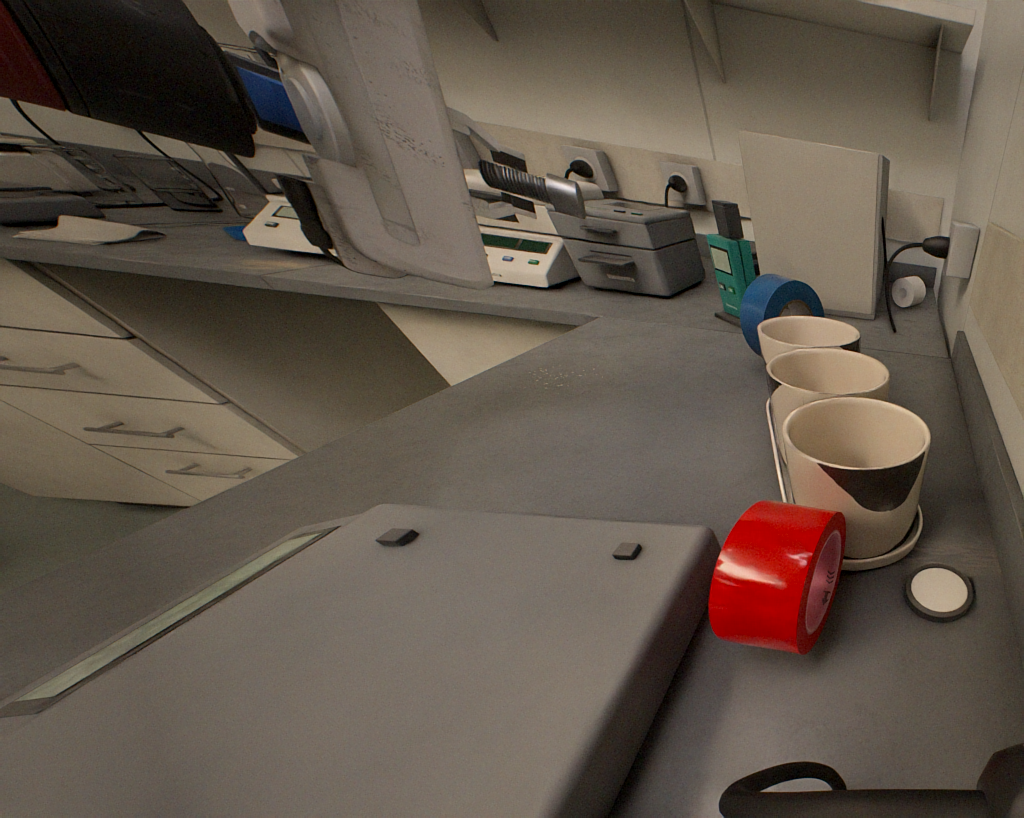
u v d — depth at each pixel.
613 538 0.251
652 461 0.405
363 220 0.271
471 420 0.418
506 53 0.857
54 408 0.873
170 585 0.249
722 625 0.209
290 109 0.252
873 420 0.335
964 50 0.858
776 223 0.740
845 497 0.265
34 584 0.239
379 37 0.244
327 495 0.319
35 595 0.235
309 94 0.235
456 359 0.788
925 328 0.886
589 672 0.188
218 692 0.163
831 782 0.184
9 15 0.166
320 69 0.234
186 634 0.178
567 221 0.698
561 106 0.920
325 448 0.359
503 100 0.912
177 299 0.798
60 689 0.168
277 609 0.192
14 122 0.935
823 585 0.291
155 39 0.189
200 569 0.260
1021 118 0.471
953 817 0.073
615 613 0.212
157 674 0.165
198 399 0.857
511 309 0.679
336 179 0.256
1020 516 0.324
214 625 0.183
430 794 0.148
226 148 0.225
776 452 0.414
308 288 0.651
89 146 0.958
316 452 0.353
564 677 0.185
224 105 0.210
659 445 0.427
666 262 0.776
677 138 0.964
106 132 0.949
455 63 0.868
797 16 0.799
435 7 0.809
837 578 0.301
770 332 0.444
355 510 0.311
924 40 0.813
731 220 0.639
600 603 0.216
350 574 0.210
